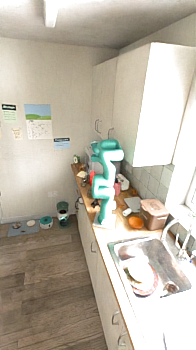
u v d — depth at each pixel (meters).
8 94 1.942
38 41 1.808
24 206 2.610
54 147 2.337
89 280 1.902
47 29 1.421
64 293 1.772
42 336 1.461
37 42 1.810
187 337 0.776
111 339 1.176
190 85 1.072
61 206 2.562
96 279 1.499
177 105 1.108
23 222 2.665
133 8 0.993
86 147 2.360
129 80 1.180
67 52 1.914
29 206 2.632
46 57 1.885
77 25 1.301
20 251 2.200
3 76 1.860
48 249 2.244
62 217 2.598
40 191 2.569
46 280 1.884
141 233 1.337
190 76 1.047
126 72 1.213
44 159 2.374
